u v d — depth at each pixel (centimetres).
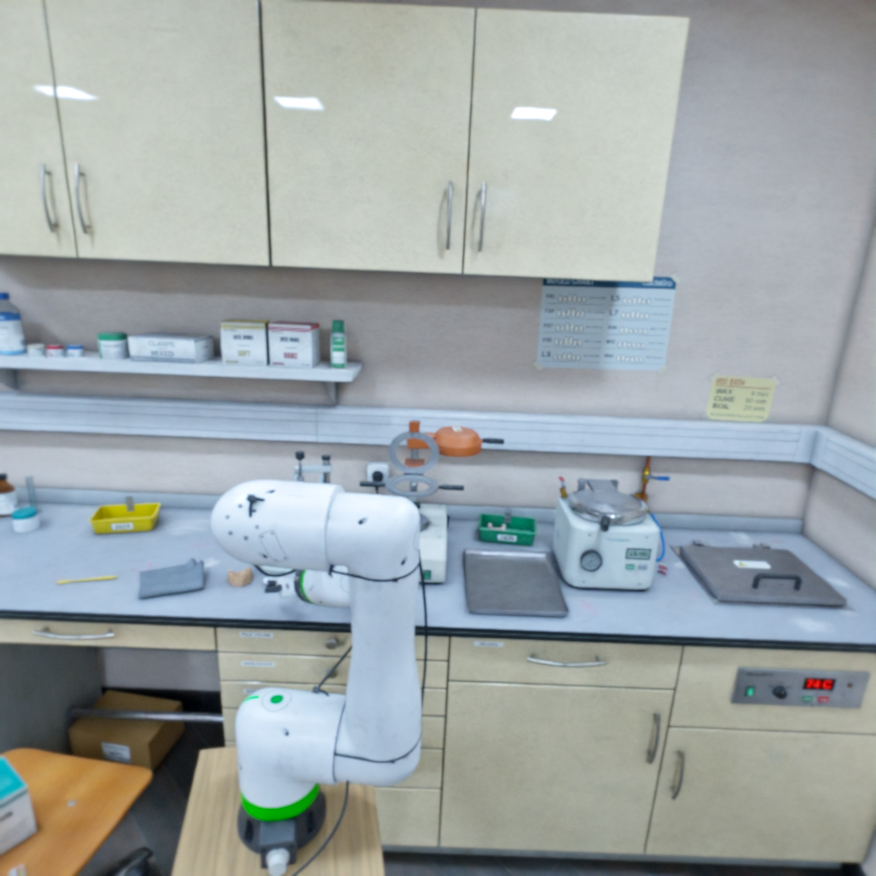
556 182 149.1
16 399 193.7
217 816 106.6
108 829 131.6
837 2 164.9
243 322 178.0
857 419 185.2
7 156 148.2
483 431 195.9
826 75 170.1
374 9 138.4
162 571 167.1
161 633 152.5
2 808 123.8
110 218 152.3
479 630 149.3
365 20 139.1
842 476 182.2
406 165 148.2
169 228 153.0
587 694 157.2
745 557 185.5
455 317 191.0
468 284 187.9
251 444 204.1
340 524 80.6
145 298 189.8
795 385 196.8
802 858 173.7
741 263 185.5
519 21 138.9
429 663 154.6
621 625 152.7
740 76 170.4
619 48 140.4
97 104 144.6
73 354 180.9
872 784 165.5
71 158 148.2
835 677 154.3
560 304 189.4
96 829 131.7
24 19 139.5
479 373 196.3
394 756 93.5
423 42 140.3
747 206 180.6
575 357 194.4
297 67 142.0
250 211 151.6
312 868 98.3
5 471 207.6
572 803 168.2
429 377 196.8
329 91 143.5
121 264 186.8
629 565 164.5
